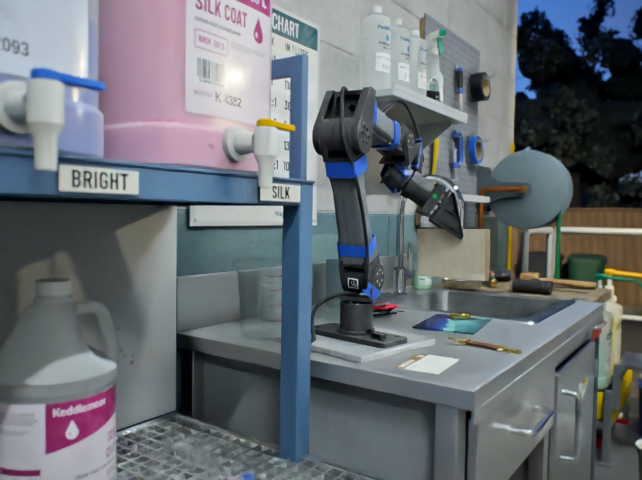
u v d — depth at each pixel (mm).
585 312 1460
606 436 2600
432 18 2011
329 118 1007
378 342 975
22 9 535
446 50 2121
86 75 595
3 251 815
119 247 972
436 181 1639
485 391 818
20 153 515
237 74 772
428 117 1748
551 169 2338
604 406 2602
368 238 1026
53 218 874
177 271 1143
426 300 1772
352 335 1025
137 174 617
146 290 1021
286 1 1388
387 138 1105
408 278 1741
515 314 1714
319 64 1510
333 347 974
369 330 1049
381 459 906
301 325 878
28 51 541
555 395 1248
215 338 1082
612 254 10304
